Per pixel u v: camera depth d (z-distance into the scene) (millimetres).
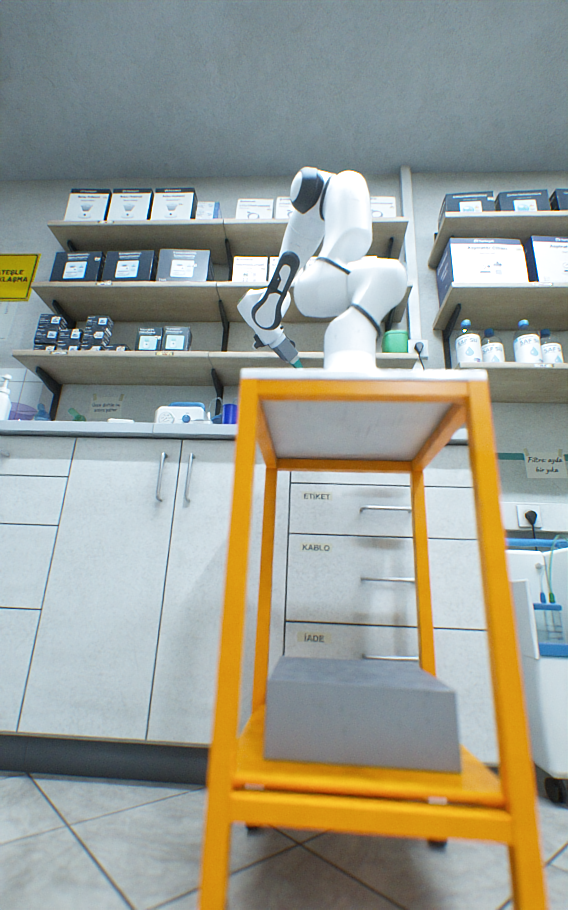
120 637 1103
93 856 747
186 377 1892
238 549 613
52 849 760
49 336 1869
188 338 1848
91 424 1262
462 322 1777
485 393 664
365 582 1113
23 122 2152
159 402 1966
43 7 1723
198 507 1198
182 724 1034
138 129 2161
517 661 547
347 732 600
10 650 1107
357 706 609
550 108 1993
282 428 897
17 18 1760
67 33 1800
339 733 600
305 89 1961
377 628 1078
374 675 700
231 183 2361
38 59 1893
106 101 2044
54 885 668
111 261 1971
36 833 809
